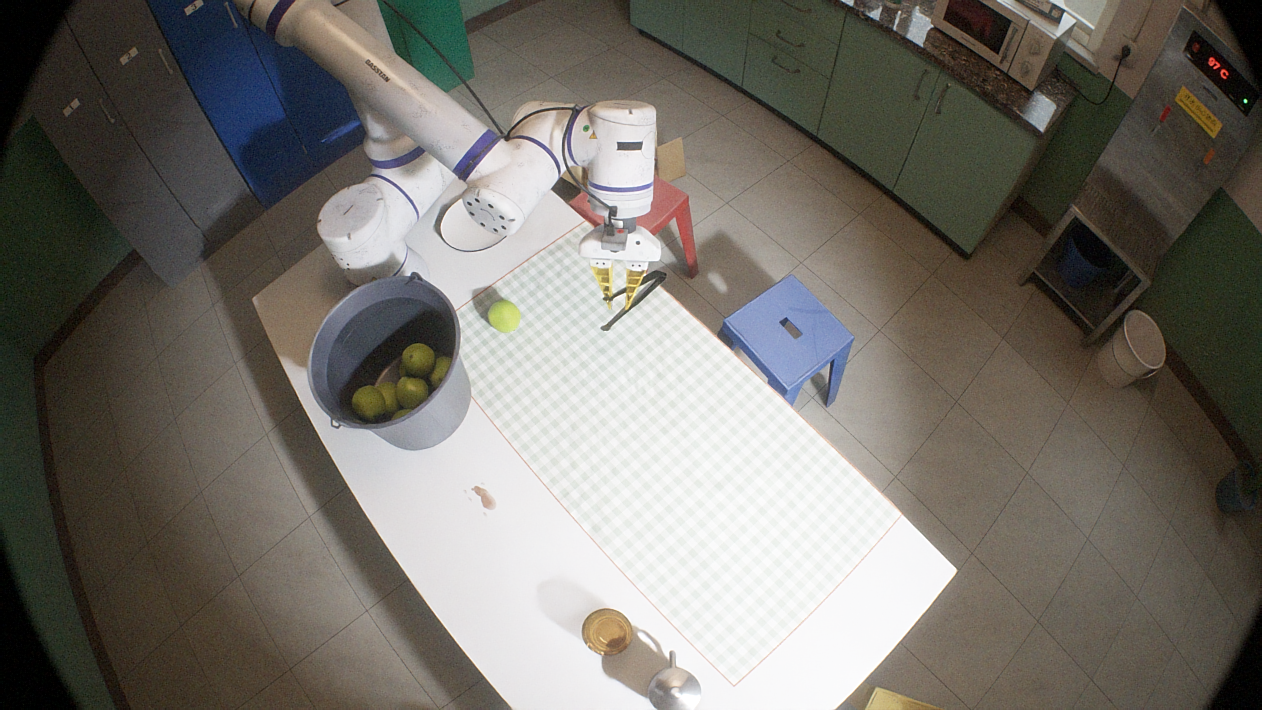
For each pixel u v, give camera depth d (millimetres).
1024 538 1770
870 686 1246
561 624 1028
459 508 1131
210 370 2110
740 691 963
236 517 1822
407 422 1032
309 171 2569
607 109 832
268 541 1789
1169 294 1904
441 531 1108
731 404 1230
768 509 1127
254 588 1702
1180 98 1244
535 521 1121
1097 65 1638
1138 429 1936
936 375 2079
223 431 1982
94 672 1305
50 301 1997
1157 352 1868
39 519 1513
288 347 1302
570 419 1218
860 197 2481
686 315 1329
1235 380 1707
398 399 1157
